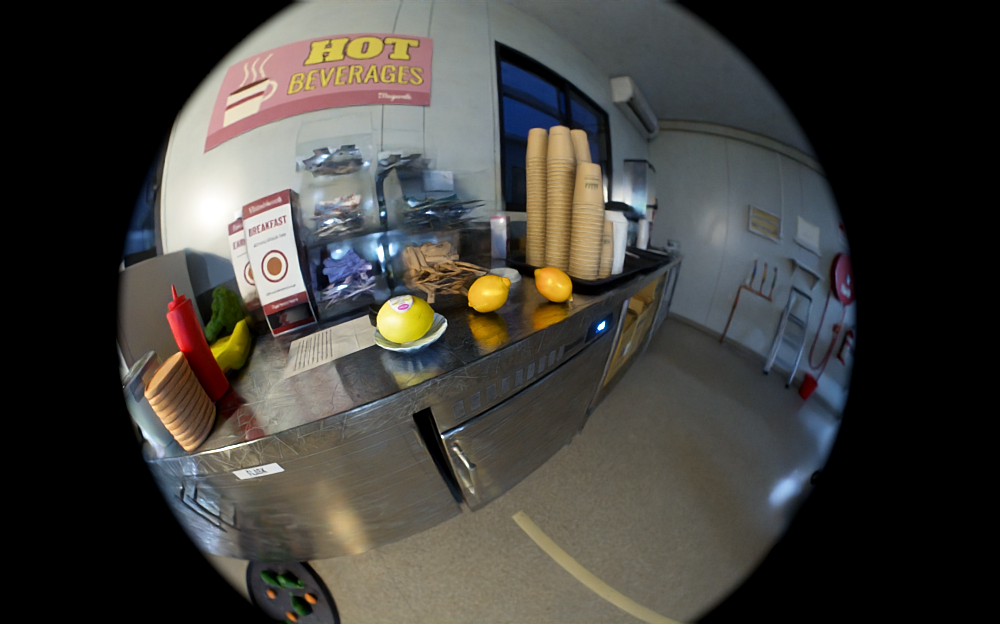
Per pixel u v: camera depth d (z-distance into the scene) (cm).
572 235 49.6
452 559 45.2
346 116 36.8
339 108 33.7
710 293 161.1
